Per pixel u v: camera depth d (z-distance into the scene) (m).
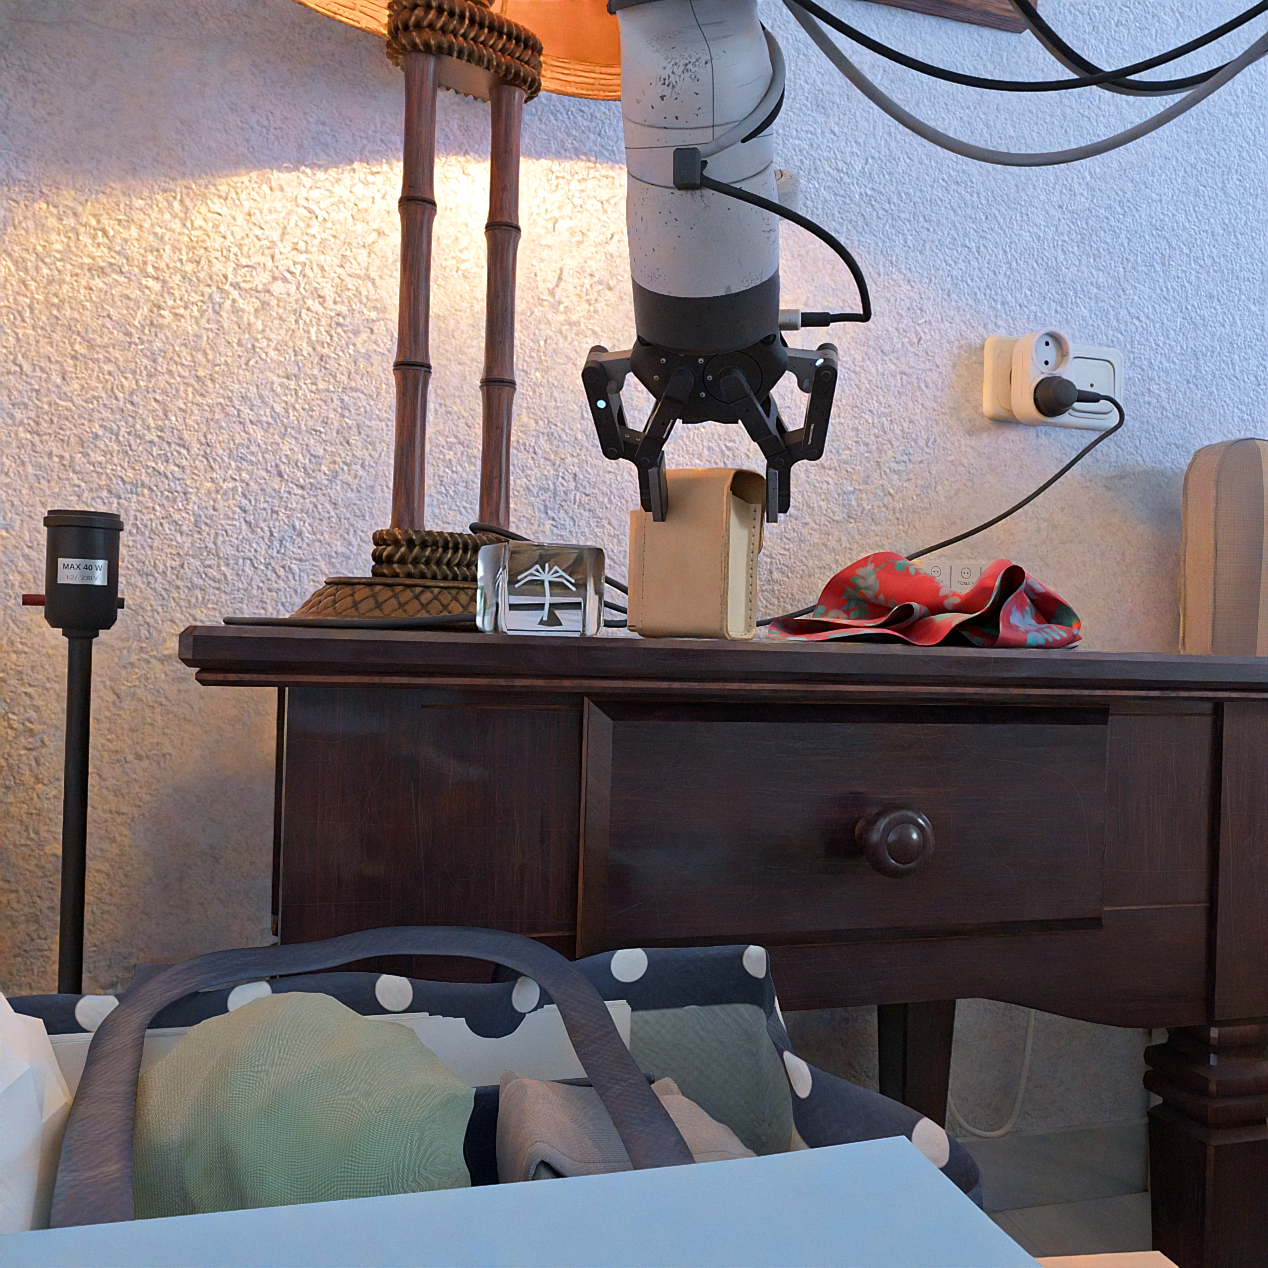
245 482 0.998
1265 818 0.729
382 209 1.028
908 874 0.607
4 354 0.943
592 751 0.599
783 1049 0.421
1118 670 0.641
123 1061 0.378
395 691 0.573
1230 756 0.720
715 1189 0.185
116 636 0.969
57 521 0.680
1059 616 0.849
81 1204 0.296
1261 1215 0.737
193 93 0.983
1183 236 1.277
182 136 0.980
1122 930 0.705
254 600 1.001
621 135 1.091
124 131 0.967
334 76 1.016
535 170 1.068
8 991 0.948
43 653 0.953
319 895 0.564
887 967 0.659
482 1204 0.178
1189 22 1.276
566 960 0.483
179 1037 0.441
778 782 0.620
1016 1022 1.225
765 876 0.619
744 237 0.562
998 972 0.680
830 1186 0.186
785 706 0.630
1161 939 0.713
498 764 0.593
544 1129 0.387
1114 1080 1.261
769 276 0.586
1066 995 0.693
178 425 0.982
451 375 1.047
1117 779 0.702
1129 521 1.260
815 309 1.150
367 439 1.027
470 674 0.546
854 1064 1.171
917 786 0.644
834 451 1.158
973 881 0.655
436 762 0.584
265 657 0.511
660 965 0.518
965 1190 0.366
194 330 0.985
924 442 1.187
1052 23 1.226
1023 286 1.219
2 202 0.942
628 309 1.095
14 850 0.949
